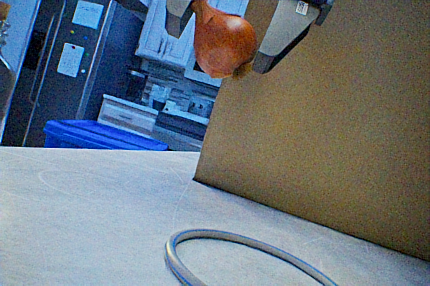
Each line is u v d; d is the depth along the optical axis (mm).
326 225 411
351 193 406
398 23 398
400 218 396
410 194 395
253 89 428
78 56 3315
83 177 301
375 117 402
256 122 426
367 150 403
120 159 430
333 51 411
